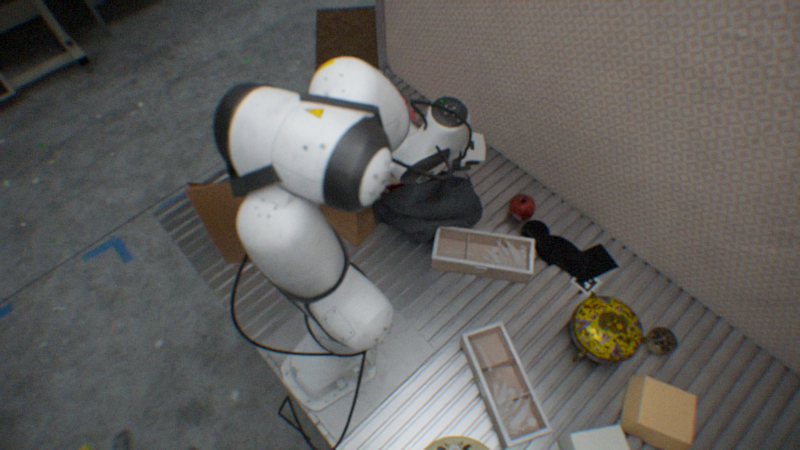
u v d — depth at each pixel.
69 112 2.660
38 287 2.112
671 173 0.999
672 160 0.978
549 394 1.064
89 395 1.868
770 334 1.053
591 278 1.190
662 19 0.826
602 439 0.919
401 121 0.666
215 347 1.955
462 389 1.071
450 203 1.202
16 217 2.307
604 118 1.045
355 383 1.055
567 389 1.057
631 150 1.041
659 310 1.146
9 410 1.846
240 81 2.757
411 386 1.068
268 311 1.168
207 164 2.448
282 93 0.545
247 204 0.563
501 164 1.384
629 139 1.028
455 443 0.945
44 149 2.525
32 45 2.965
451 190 1.212
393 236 1.267
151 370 1.913
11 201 2.356
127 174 2.426
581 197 1.253
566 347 1.117
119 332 1.997
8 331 2.011
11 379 1.907
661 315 1.141
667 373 1.070
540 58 1.080
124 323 2.017
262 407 1.830
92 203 2.339
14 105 2.699
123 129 2.585
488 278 1.199
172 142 2.530
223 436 1.780
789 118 0.768
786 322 1.003
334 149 0.496
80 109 2.670
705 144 0.903
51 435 1.796
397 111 0.644
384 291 1.189
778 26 0.706
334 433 1.012
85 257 2.184
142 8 3.132
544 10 0.997
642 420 0.970
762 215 0.902
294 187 0.532
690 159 0.946
